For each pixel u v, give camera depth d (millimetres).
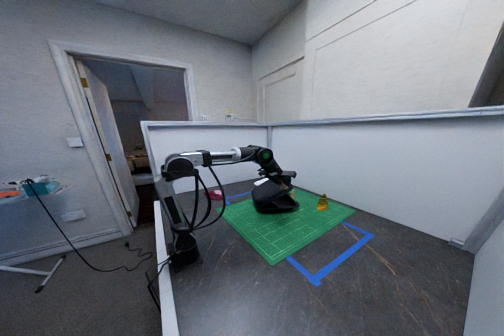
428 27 523
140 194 2618
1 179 994
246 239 570
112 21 1024
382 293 355
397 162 606
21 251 1144
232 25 1243
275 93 1437
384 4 602
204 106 1532
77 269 1122
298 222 672
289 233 599
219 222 689
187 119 4907
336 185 861
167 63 1258
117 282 1024
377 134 646
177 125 877
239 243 553
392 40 613
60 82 998
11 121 942
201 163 384
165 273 430
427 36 530
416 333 275
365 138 689
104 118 1462
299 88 1184
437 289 356
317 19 851
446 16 483
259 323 305
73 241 1299
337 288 374
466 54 467
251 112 1812
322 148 890
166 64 1255
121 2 972
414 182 572
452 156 477
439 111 464
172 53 1259
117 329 757
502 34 431
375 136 654
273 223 670
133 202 1874
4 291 937
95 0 945
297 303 342
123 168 1772
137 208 1999
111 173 1501
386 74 658
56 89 999
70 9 914
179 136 925
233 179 1226
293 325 300
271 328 296
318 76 935
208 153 385
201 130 982
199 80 1431
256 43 1489
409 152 568
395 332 279
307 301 346
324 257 476
